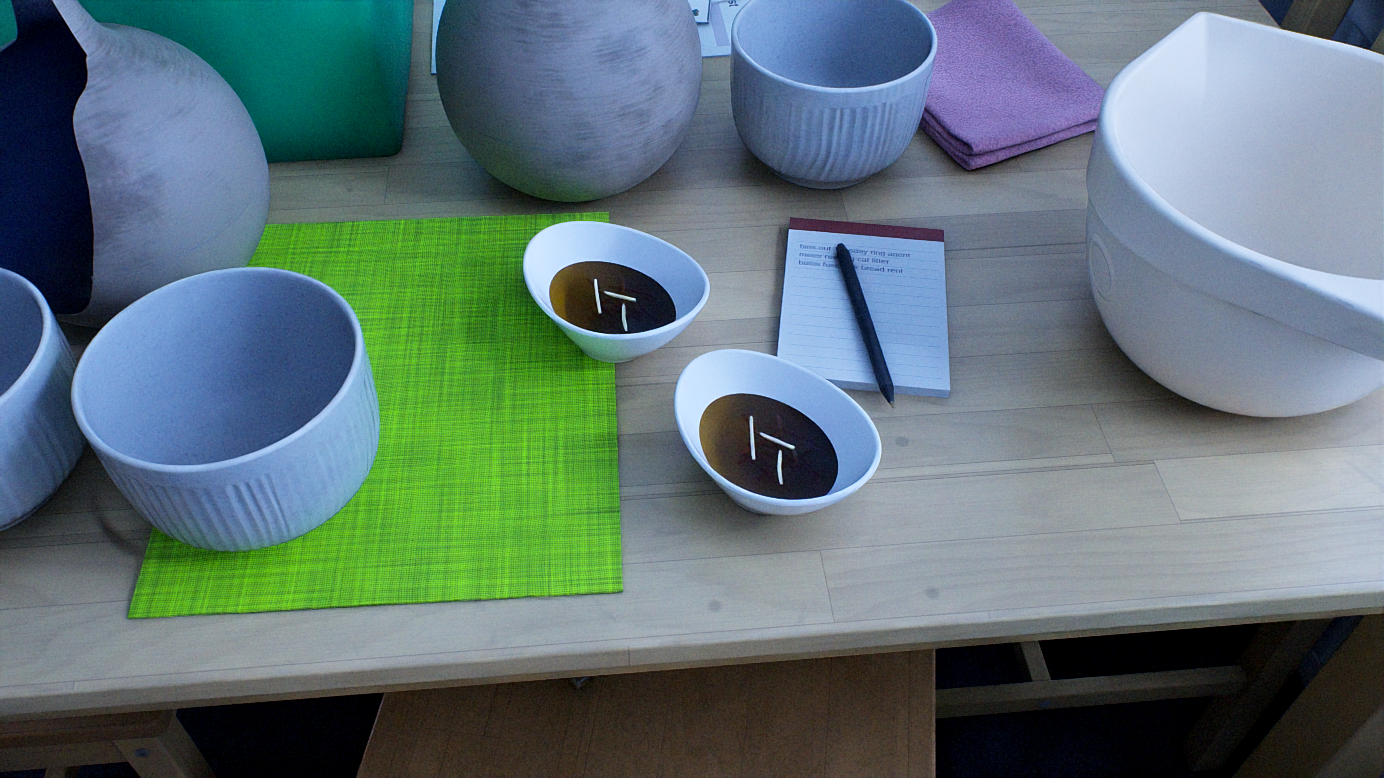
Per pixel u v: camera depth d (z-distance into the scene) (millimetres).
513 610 609
